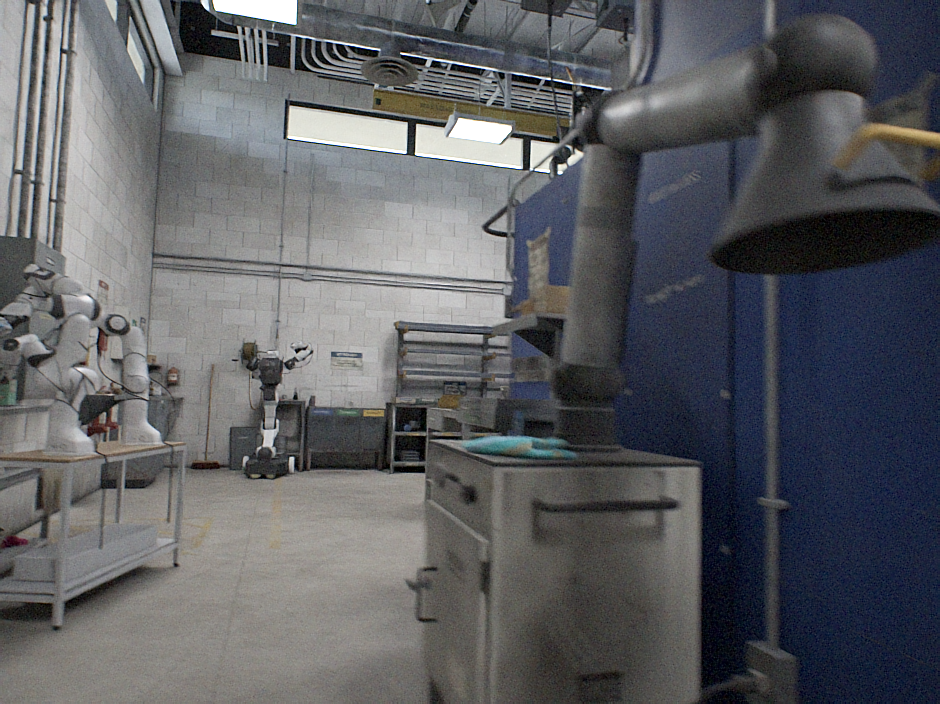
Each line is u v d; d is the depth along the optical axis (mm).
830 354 1211
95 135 5530
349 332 8693
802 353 1277
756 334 1404
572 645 1281
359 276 8774
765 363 1374
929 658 1002
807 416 1257
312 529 4681
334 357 8616
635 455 1486
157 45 7562
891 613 1067
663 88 1211
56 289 2963
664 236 1757
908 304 1064
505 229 9388
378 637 2653
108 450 3075
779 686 1233
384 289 8856
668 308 1722
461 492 1489
